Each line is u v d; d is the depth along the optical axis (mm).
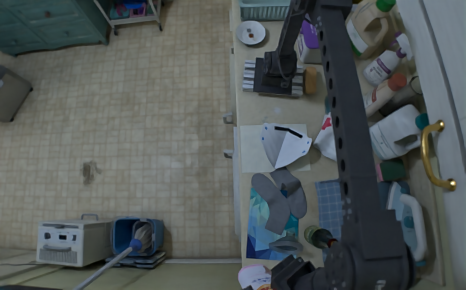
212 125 1889
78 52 2078
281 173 878
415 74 828
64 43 1968
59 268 1293
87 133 1905
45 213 1773
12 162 1872
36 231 1744
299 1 366
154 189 1796
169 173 1819
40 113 1960
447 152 356
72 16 1668
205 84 1964
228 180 1797
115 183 1813
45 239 1265
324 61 342
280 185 869
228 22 2089
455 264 336
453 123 343
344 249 242
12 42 1822
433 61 374
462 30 316
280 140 890
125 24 2123
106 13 1987
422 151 360
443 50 355
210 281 1195
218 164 1824
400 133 709
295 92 914
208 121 1897
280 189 862
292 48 666
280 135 888
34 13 1587
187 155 1845
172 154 1849
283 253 820
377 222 241
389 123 739
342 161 304
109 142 1883
